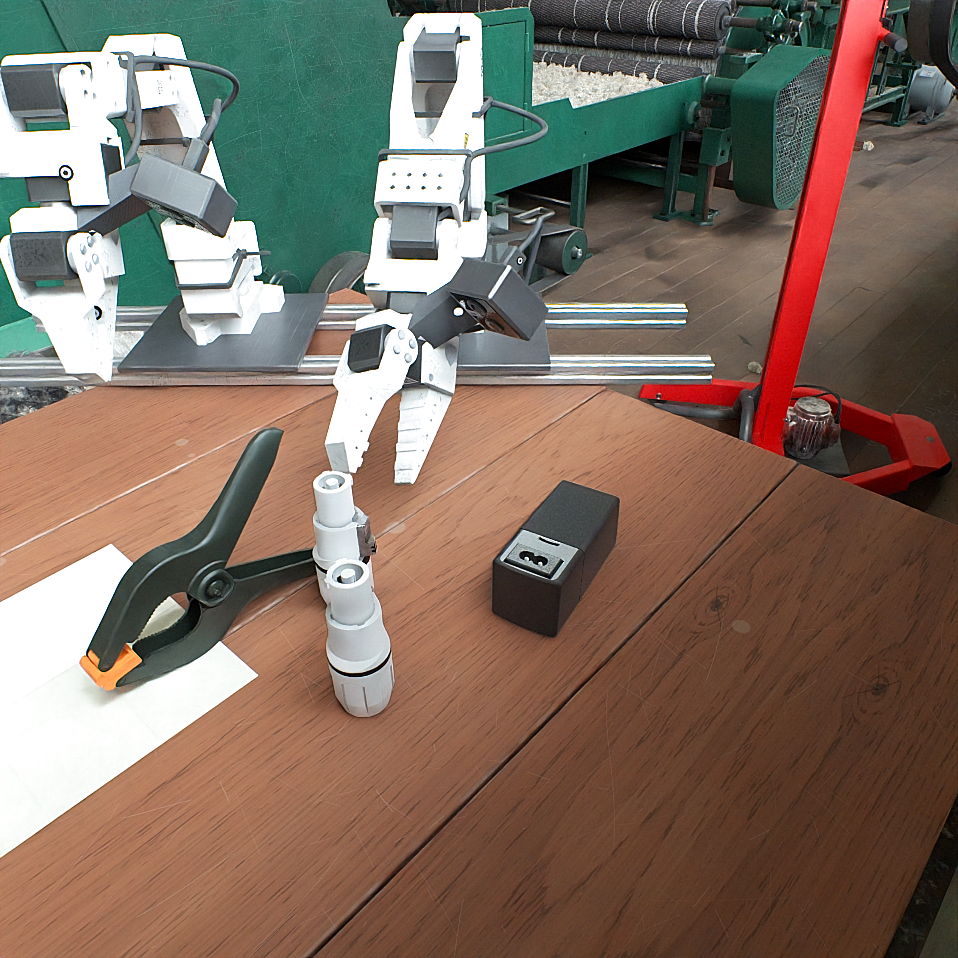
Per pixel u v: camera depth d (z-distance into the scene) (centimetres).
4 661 43.9
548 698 41.5
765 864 34.0
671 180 334.9
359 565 36.8
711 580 48.6
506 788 37.3
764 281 285.3
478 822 35.9
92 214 41.6
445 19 52.8
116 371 69.0
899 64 440.5
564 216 349.1
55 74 39.3
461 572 49.6
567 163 276.4
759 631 45.1
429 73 52.6
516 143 50.9
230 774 38.0
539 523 46.7
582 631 45.3
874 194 373.7
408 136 50.8
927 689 41.5
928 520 53.0
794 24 307.2
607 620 46.0
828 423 180.1
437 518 54.0
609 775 37.7
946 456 176.1
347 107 199.3
